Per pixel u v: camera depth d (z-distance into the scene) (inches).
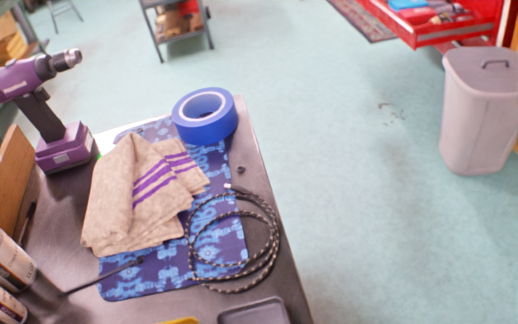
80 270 19.84
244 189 21.98
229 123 25.67
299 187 65.25
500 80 47.38
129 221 19.66
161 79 100.45
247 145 25.18
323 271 53.07
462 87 48.46
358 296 49.29
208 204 21.92
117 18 147.17
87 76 111.75
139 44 121.26
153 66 107.09
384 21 66.91
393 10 66.92
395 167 64.80
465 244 51.48
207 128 24.75
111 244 19.89
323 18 112.00
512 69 48.87
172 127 27.88
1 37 127.43
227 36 112.81
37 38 124.10
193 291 18.05
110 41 129.25
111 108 94.53
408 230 55.31
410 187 61.09
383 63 88.97
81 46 132.63
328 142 72.08
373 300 48.44
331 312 48.34
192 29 105.55
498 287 45.39
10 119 103.05
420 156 65.60
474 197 57.07
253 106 84.20
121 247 20.01
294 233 58.66
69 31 150.37
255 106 84.07
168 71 103.04
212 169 23.96
